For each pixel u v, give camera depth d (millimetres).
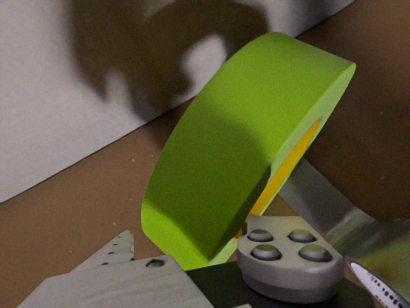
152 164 238
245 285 57
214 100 91
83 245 230
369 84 217
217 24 190
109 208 235
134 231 223
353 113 213
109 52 170
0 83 158
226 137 87
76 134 223
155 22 166
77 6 139
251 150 84
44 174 253
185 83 230
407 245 134
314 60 99
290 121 83
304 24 237
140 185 235
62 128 210
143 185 234
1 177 230
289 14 217
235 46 219
